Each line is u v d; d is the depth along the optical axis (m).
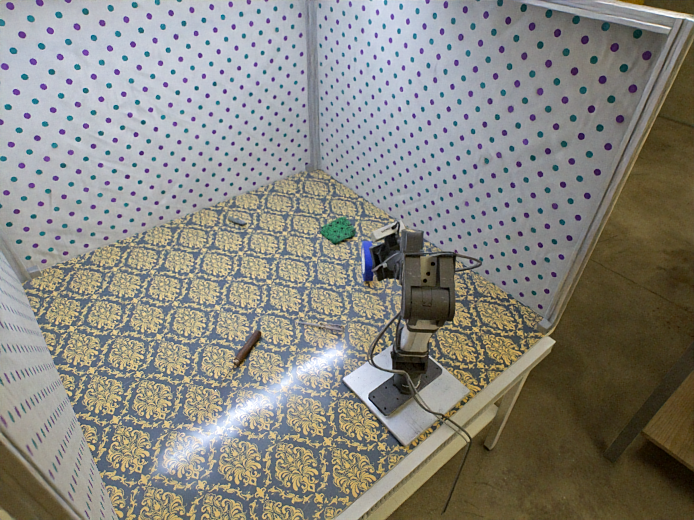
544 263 1.250
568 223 1.145
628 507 1.616
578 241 1.110
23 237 1.359
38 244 1.397
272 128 1.725
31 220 1.349
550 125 1.077
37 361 0.923
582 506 1.616
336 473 0.978
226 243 1.562
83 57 1.222
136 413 1.076
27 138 1.235
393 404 1.081
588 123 1.007
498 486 1.663
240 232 1.609
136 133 1.413
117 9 1.215
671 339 2.201
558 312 1.244
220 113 1.558
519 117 1.131
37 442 0.582
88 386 1.129
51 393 0.890
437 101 1.310
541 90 1.060
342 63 1.564
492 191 1.288
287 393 1.124
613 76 0.931
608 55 0.922
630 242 2.770
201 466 0.985
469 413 1.095
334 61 1.592
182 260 1.491
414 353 1.012
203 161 1.611
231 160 1.682
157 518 0.905
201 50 1.409
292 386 1.139
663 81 0.843
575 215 1.121
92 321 1.288
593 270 2.571
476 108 1.218
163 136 1.472
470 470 1.706
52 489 0.396
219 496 0.939
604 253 2.686
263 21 1.487
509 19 1.050
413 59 1.316
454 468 1.710
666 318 2.304
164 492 0.943
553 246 1.206
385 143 1.559
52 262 1.453
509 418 1.870
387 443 1.031
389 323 0.924
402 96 1.409
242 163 1.720
